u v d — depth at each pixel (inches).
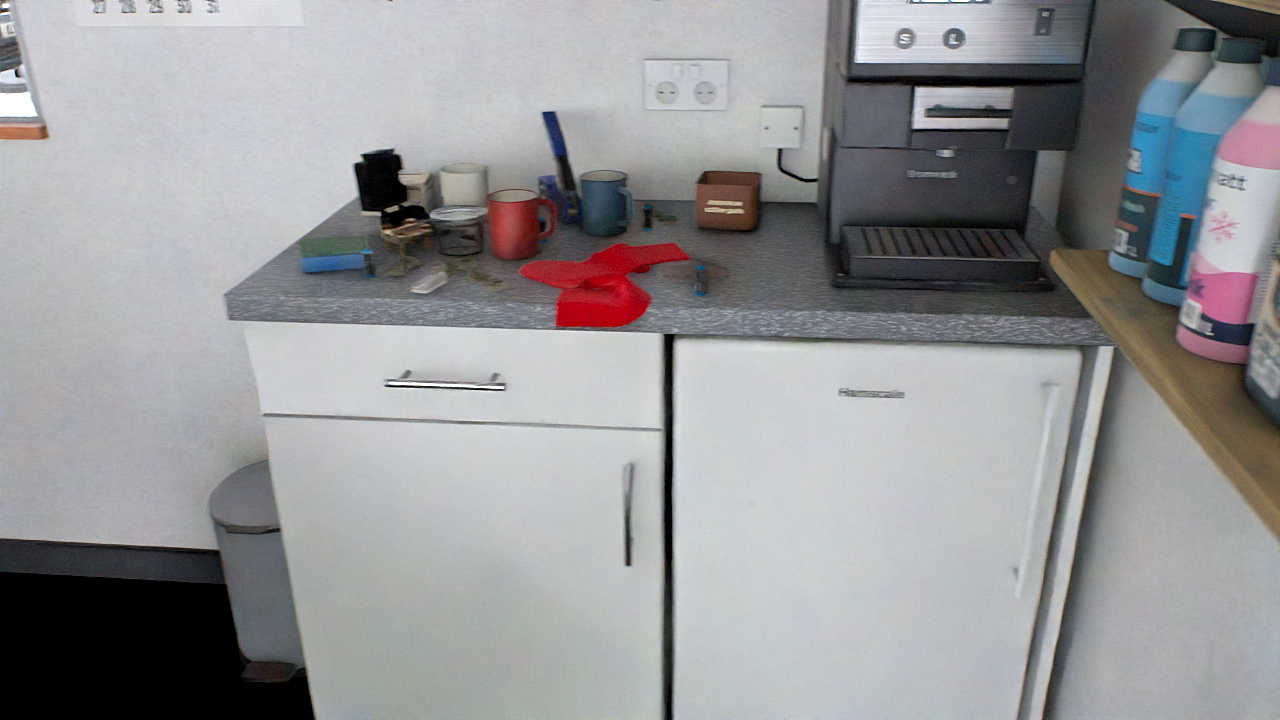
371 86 71.97
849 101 52.23
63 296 81.39
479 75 70.87
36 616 87.15
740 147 71.01
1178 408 34.35
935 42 50.61
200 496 87.95
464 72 70.89
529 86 70.82
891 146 52.93
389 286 56.91
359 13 70.01
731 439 57.99
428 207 70.77
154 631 85.15
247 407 83.81
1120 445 57.48
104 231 78.69
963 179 59.44
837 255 59.51
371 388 58.45
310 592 64.95
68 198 77.88
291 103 73.06
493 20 69.27
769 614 62.62
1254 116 34.29
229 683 79.32
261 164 75.16
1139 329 39.70
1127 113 58.05
